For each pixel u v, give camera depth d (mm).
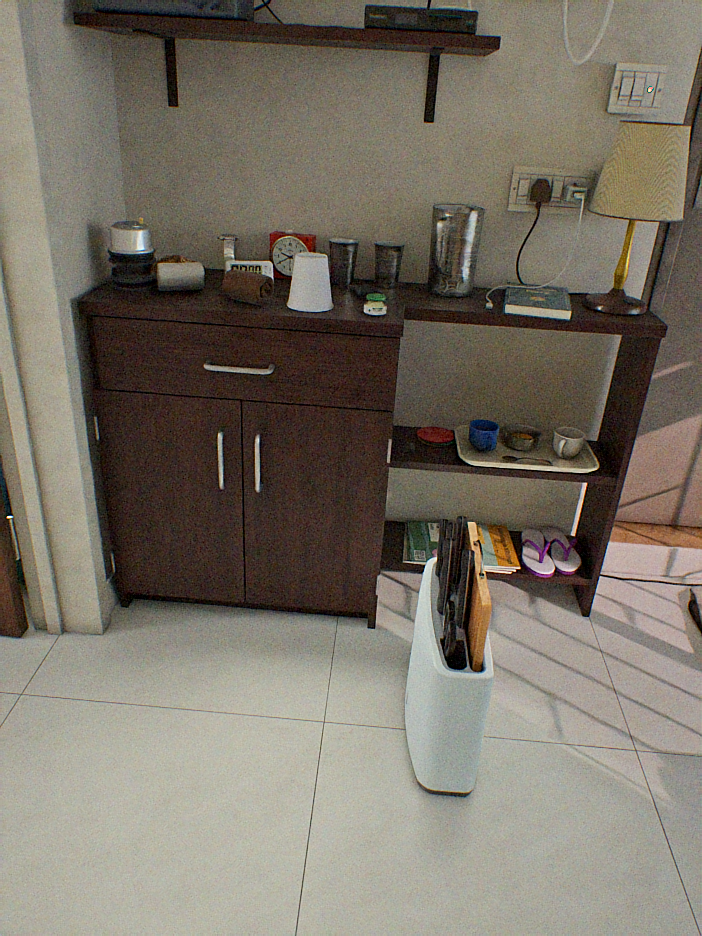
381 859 1152
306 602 1604
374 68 1412
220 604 1690
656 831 1224
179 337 1339
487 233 1540
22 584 1724
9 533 1462
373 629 1648
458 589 1340
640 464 1872
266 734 1363
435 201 1517
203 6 1202
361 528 1505
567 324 1398
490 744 1371
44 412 1339
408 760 1327
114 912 1056
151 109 1473
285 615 1675
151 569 1591
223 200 1545
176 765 1290
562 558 1726
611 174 1345
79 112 1311
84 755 1298
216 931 1040
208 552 1559
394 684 1497
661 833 1221
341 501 1478
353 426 1399
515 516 1854
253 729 1372
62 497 1422
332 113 1454
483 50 1237
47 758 1288
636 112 1389
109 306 1319
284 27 1201
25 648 1532
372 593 1580
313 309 1334
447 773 1229
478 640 1149
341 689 1476
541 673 1550
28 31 1076
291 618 1667
